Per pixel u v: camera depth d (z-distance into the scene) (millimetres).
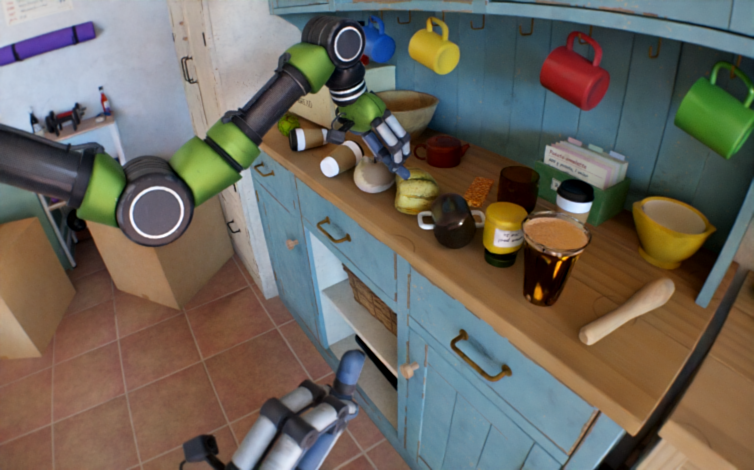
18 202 1827
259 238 1728
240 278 2050
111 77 2189
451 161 942
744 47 300
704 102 401
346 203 833
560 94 597
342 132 602
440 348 743
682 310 495
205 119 1735
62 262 2107
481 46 922
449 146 927
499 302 555
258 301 1891
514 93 894
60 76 2000
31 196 1856
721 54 480
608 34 642
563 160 739
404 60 1191
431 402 868
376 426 1297
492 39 885
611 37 640
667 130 613
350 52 535
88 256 2309
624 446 931
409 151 656
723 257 469
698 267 570
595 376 427
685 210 589
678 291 529
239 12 1264
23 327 1482
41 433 1228
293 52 510
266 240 1700
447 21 981
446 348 727
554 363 463
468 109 1044
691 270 566
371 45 972
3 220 1806
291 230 1334
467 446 789
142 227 449
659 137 632
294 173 1042
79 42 1924
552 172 756
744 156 503
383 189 845
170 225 471
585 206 600
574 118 781
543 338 489
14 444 1168
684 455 360
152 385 1466
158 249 1674
